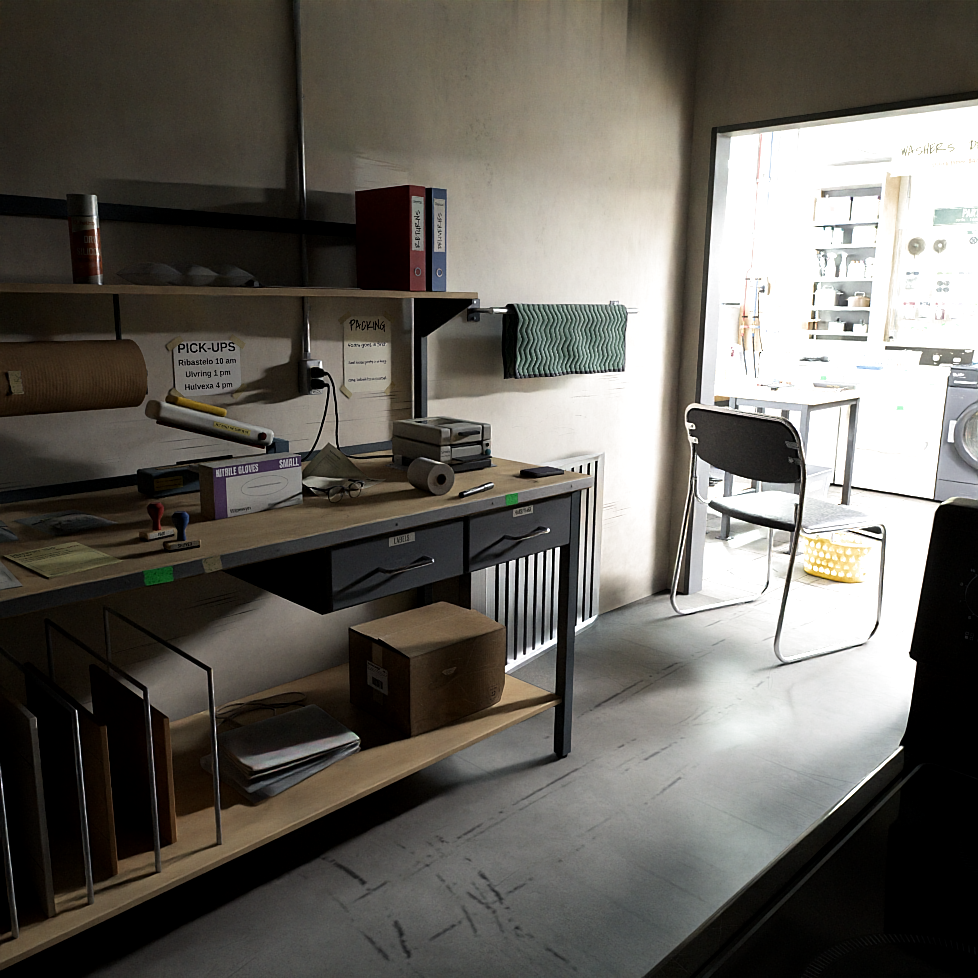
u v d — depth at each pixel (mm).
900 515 6001
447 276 3062
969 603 922
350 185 2724
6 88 2025
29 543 1805
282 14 2478
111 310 2269
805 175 9865
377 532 2033
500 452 3389
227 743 2276
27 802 1719
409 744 2415
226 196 2443
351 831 2367
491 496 2297
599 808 2490
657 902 2105
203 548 1787
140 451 2380
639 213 3779
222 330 2496
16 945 1652
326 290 2380
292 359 2672
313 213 2646
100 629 2377
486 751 2795
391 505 2178
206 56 2343
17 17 2019
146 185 2283
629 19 3538
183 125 2328
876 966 666
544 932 2000
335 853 2273
